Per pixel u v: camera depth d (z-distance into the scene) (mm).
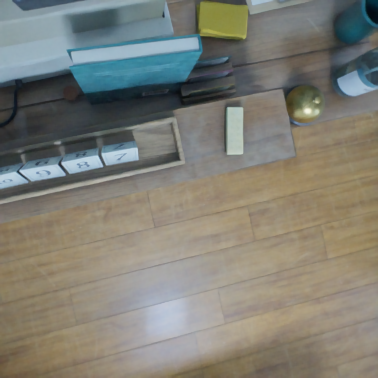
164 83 582
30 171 463
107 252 1570
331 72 716
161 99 675
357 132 1710
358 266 1710
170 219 1603
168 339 1602
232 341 1636
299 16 708
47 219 1540
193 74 658
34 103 648
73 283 1553
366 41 726
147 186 529
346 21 670
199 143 539
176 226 1606
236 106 545
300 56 708
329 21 716
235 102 545
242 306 1642
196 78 635
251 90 696
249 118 548
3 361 1518
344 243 1702
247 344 1645
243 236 1643
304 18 709
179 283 1608
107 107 663
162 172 532
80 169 501
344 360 1701
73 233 1553
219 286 1630
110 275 1572
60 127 653
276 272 1662
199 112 539
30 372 1531
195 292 1616
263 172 1655
